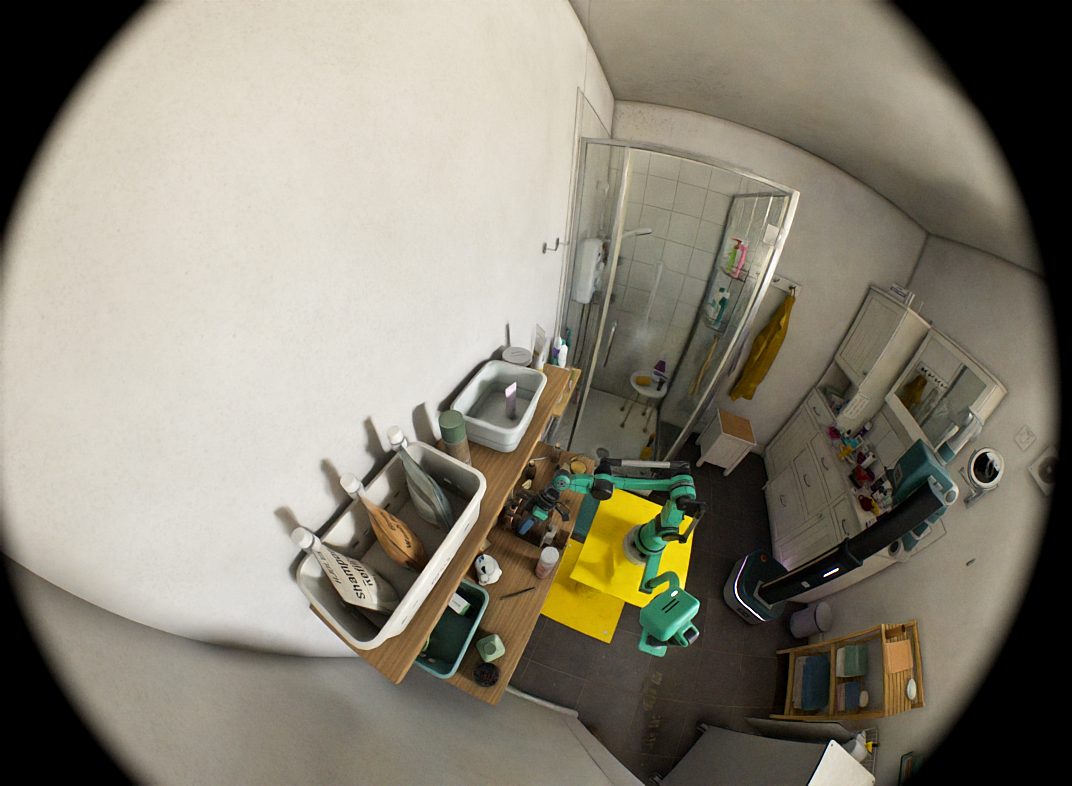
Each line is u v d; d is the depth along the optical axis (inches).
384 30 4.82
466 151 13.98
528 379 26.34
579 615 48.82
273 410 9.08
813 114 14.74
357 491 11.47
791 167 32.02
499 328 28.70
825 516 38.41
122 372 2.89
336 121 6.39
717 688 31.60
